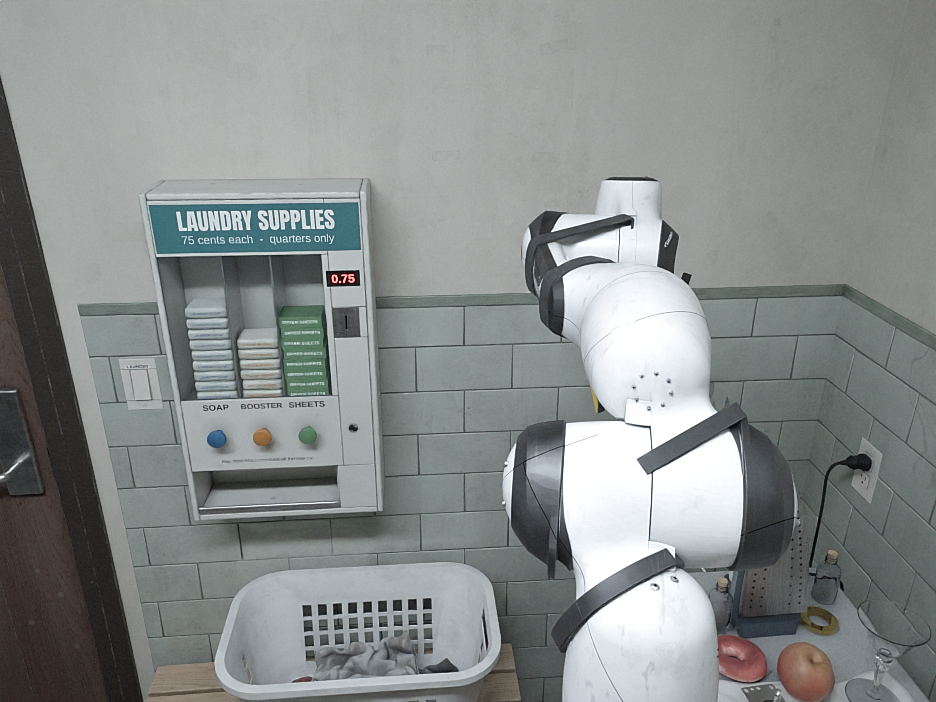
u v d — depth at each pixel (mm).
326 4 1302
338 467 1513
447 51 1345
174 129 1363
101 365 1524
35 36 1291
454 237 1478
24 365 1521
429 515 1725
